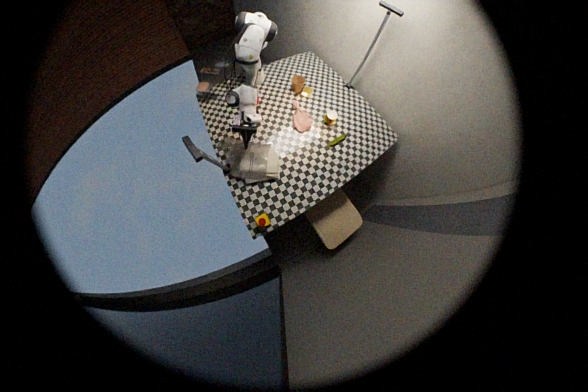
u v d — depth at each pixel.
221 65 2.538
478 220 0.245
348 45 0.944
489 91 0.218
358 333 0.245
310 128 0.909
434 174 0.694
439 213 0.544
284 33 1.615
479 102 0.291
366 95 1.052
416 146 0.791
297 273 0.988
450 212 0.466
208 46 2.941
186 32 2.490
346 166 0.811
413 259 0.436
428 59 0.479
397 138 0.877
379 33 0.606
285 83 1.117
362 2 0.617
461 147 0.460
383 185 1.291
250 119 0.608
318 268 0.916
